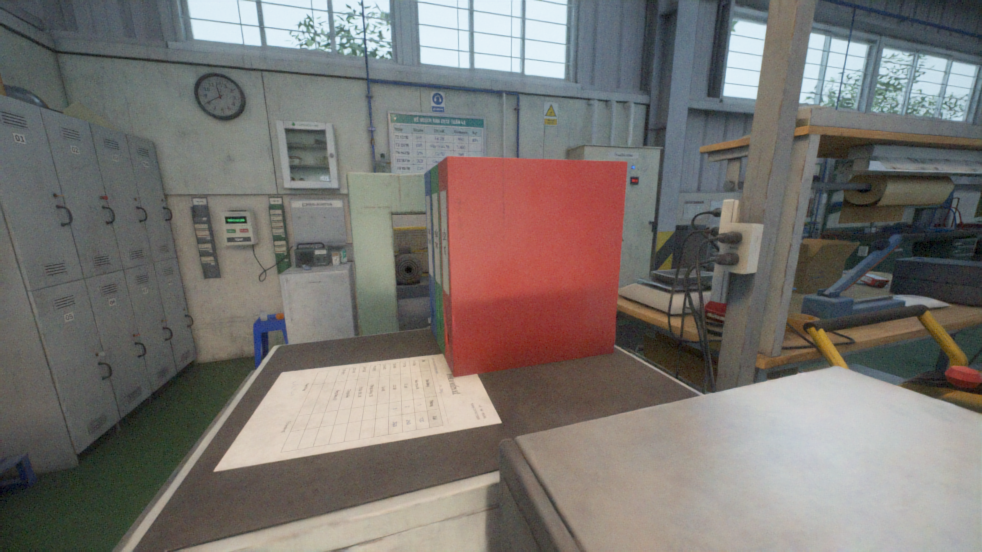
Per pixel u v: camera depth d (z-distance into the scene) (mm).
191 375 2664
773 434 250
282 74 2634
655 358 1440
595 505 193
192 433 1961
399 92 2898
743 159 4403
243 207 2754
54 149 1694
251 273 2862
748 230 813
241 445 363
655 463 223
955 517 182
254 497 297
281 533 266
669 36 3439
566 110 3366
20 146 1531
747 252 818
